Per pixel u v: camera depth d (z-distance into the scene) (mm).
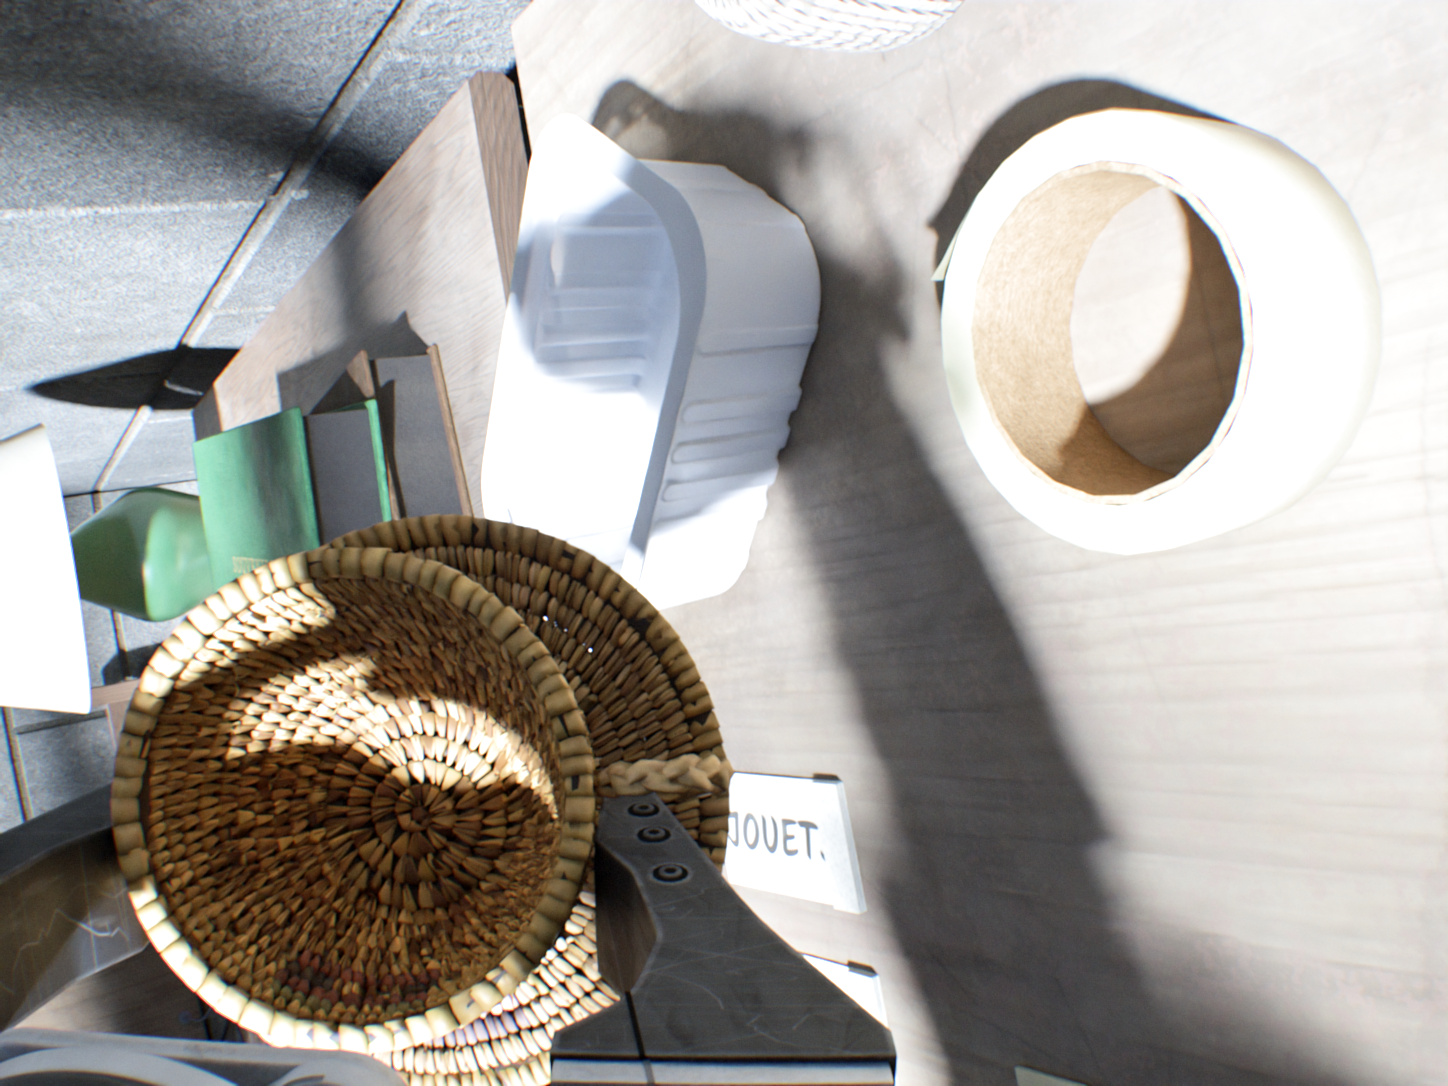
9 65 514
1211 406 289
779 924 482
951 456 366
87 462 1617
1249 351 239
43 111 569
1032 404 308
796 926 472
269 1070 114
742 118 423
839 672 426
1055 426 308
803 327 400
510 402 476
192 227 796
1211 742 303
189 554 1003
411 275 653
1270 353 235
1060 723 345
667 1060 136
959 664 376
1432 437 245
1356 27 242
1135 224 299
